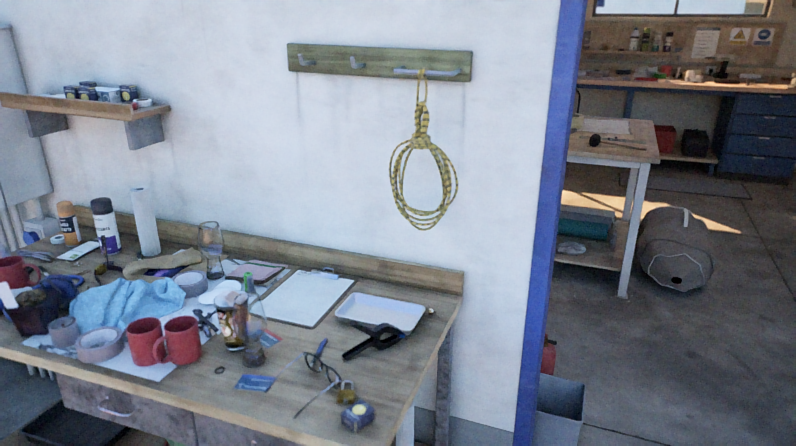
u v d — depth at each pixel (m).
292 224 1.900
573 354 2.879
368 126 1.665
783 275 3.685
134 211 1.935
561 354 2.878
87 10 1.875
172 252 2.024
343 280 1.825
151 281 1.817
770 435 2.383
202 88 1.827
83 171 2.161
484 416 1.909
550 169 1.514
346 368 1.412
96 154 2.104
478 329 1.790
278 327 1.581
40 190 2.205
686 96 5.928
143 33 1.829
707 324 3.146
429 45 1.513
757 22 5.493
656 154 3.082
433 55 1.499
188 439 1.450
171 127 1.931
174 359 1.418
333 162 1.754
